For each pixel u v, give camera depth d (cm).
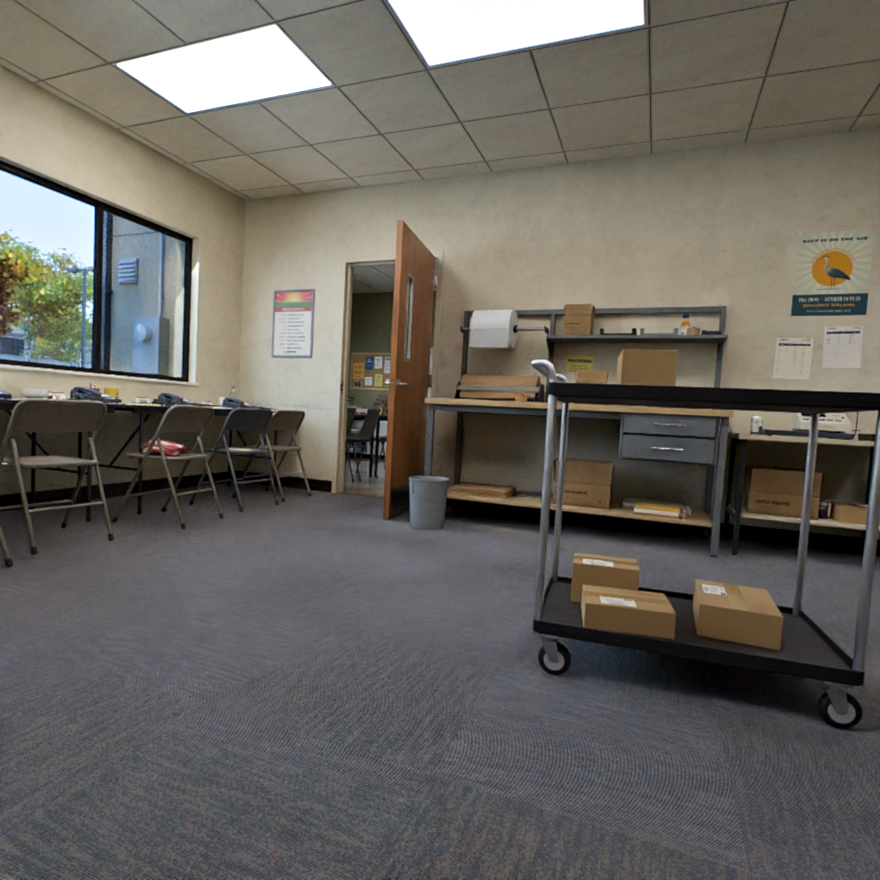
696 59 307.7
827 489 384.2
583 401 193.1
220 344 538.2
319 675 164.1
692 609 195.2
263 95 367.5
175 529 341.7
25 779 113.2
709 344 407.9
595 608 170.7
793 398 147.5
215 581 245.8
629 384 174.3
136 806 107.3
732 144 396.6
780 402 148.5
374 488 573.4
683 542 384.4
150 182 453.7
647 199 420.0
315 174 485.1
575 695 160.4
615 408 360.1
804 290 385.2
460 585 259.1
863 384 374.7
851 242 374.5
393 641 191.5
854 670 146.0
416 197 488.4
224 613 208.8
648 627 167.6
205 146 443.4
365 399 966.5
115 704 142.7
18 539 298.7
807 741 142.8
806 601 263.1
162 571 256.1
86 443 418.5
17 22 307.2
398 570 278.4
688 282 411.6
